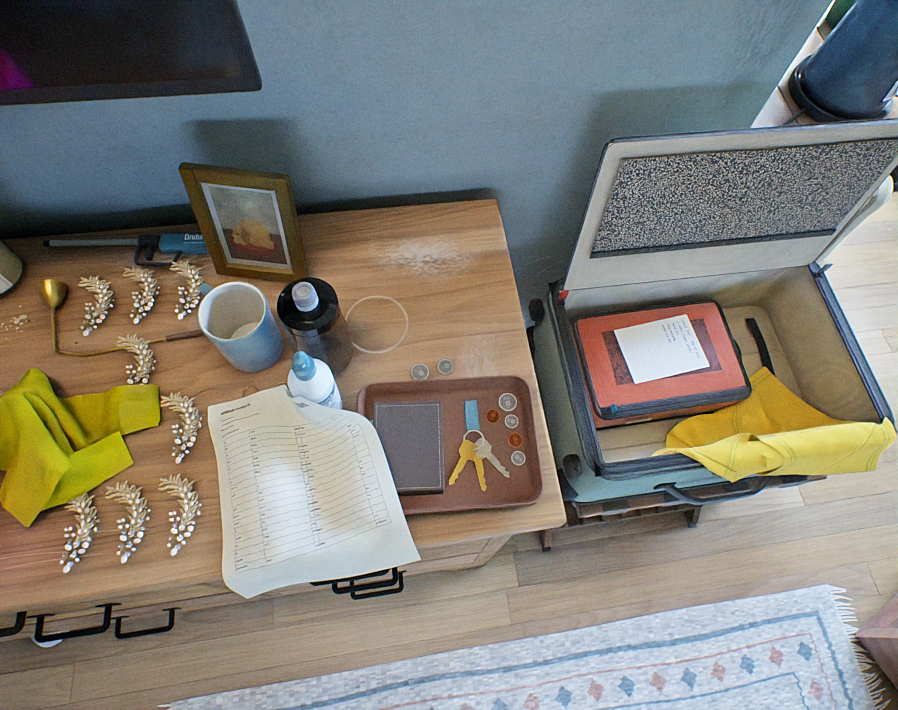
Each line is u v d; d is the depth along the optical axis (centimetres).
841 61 92.8
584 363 100.0
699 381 99.4
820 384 103.5
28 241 79.6
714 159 74.5
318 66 66.3
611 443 102.5
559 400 95.7
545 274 116.1
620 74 74.0
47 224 82.1
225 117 70.5
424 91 71.7
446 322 78.3
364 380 73.9
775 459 86.5
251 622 137.8
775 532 155.0
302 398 61.8
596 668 137.7
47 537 63.6
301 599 140.6
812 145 75.8
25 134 68.3
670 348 101.2
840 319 97.7
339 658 135.7
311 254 81.6
